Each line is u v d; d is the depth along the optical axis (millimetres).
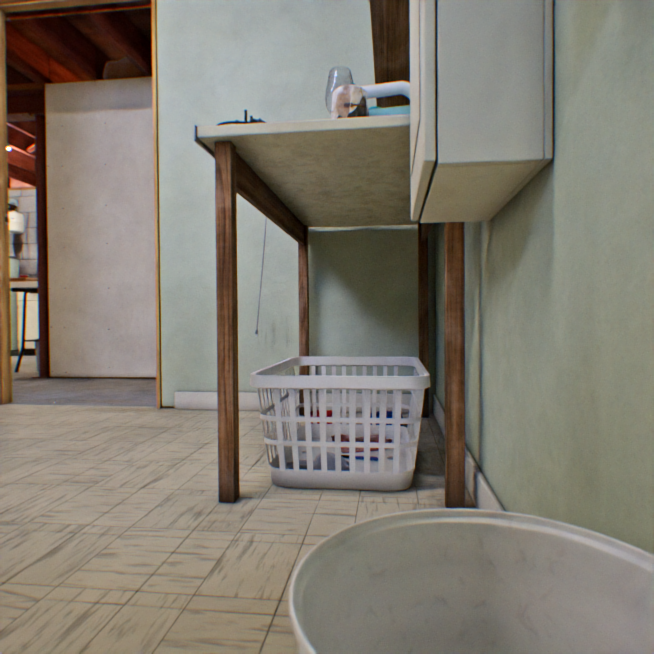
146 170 3584
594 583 356
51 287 3692
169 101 2371
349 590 365
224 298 1155
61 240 3676
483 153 624
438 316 2105
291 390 1223
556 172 608
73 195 3657
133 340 3619
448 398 1096
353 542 372
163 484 1297
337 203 1784
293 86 2296
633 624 331
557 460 609
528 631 385
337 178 1465
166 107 2374
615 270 450
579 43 532
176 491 1244
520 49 617
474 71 624
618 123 443
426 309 2130
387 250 2256
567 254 571
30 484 1305
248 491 1240
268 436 1332
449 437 1097
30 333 6042
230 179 1149
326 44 2274
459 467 1096
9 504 1164
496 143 622
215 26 2337
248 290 2339
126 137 3598
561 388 594
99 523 1052
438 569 401
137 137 3588
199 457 1550
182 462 1496
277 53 2303
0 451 1638
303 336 2199
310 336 2307
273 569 853
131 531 1011
